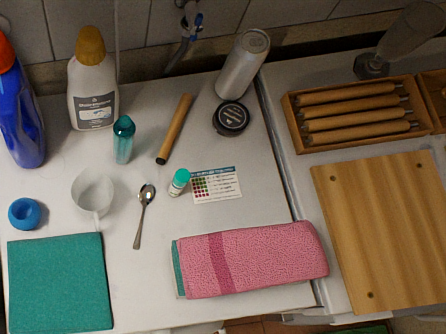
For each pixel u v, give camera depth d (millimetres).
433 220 754
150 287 759
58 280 760
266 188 799
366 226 756
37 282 761
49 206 809
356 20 870
